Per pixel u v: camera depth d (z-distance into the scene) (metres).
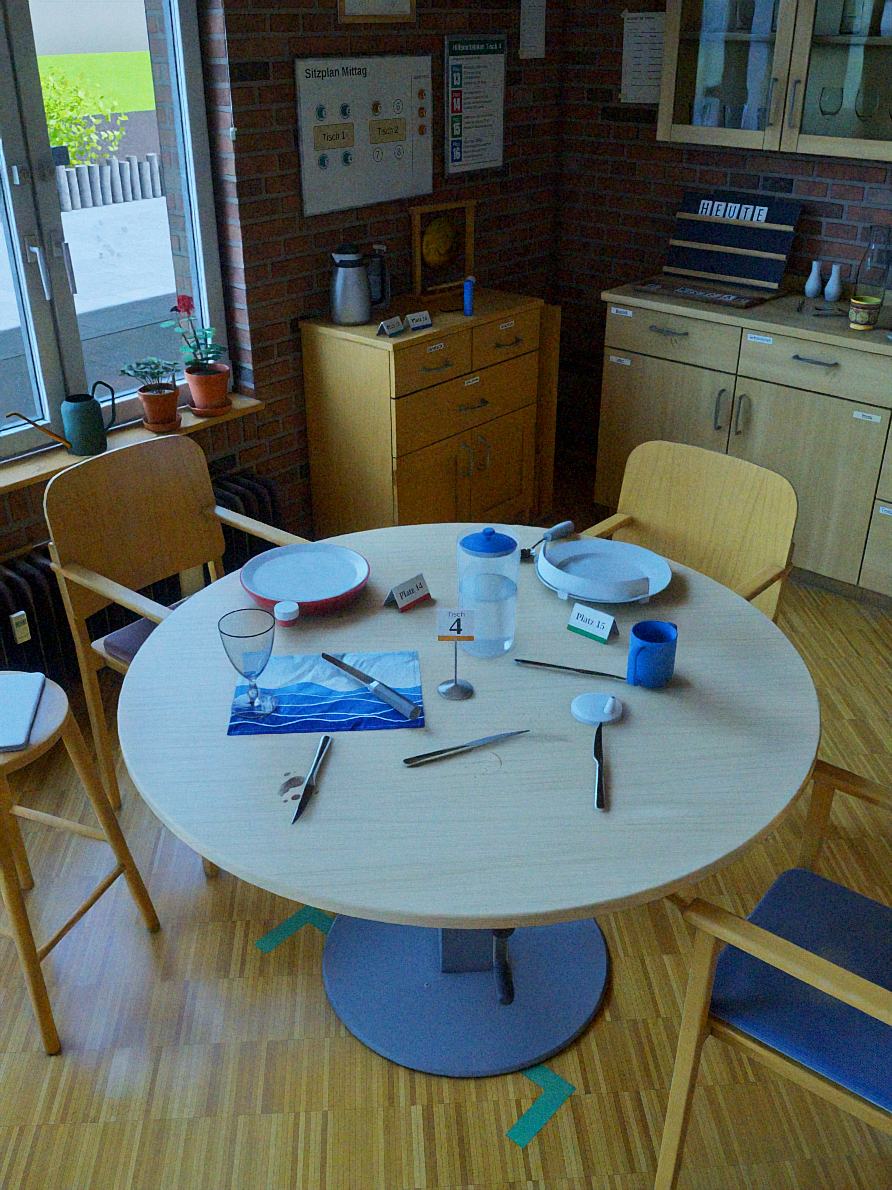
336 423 3.510
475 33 3.634
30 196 2.739
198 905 2.368
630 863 1.455
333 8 3.161
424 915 1.375
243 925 2.317
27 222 2.755
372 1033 2.053
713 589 2.141
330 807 1.558
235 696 1.807
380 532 2.374
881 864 2.477
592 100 4.005
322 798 1.576
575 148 4.128
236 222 3.168
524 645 1.954
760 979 1.569
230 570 3.255
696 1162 1.830
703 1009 1.500
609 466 3.985
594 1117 1.909
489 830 1.514
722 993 1.547
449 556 2.271
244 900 2.383
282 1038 2.059
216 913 2.348
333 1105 1.931
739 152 3.714
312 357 3.469
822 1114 1.909
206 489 2.598
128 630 2.459
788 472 3.513
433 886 1.417
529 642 1.963
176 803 1.565
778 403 3.447
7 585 2.759
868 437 3.290
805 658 3.270
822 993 1.545
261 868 1.447
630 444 3.887
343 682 1.845
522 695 1.812
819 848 1.769
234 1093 1.952
